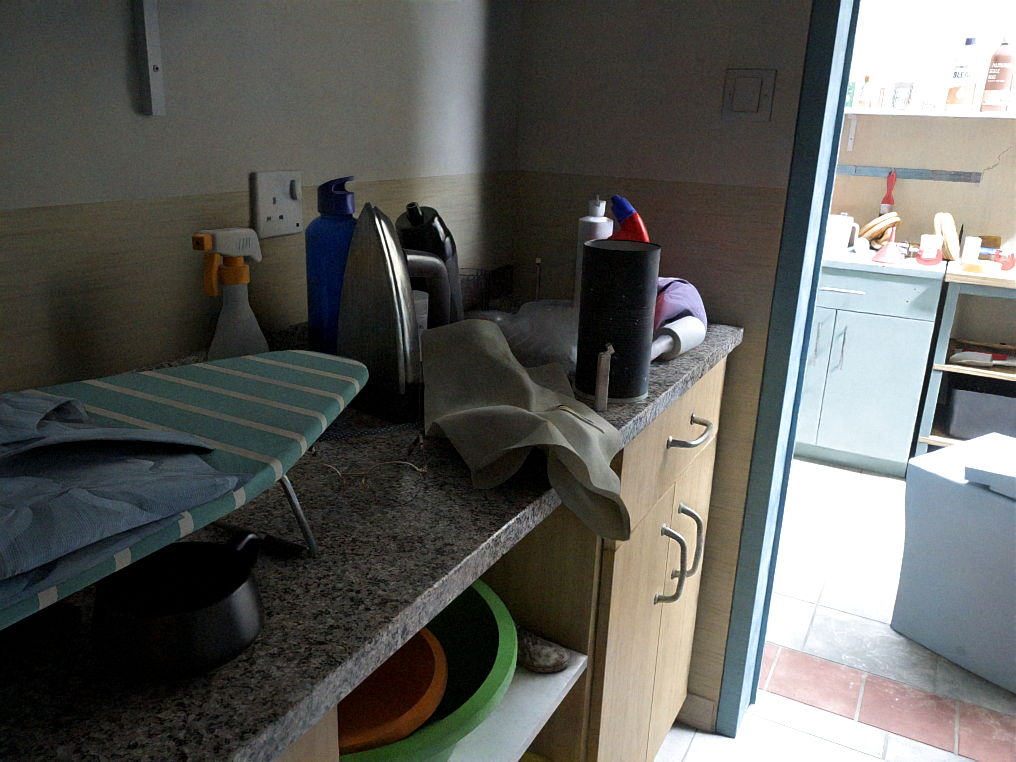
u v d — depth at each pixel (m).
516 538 0.777
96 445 0.561
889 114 3.108
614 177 1.598
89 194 0.874
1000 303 3.263
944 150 3.225
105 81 0.868
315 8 1.117
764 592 1.791
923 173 3.274
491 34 1.520
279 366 0.803
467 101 1.488
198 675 0.524
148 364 0.977
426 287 1.142
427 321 1.061
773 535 1.758
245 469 0.572
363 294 0.964
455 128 1.469
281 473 0.591
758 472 1.612
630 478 1.145
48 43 0.809
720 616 1.723
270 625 0.595
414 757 0.786
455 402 0.979
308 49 1.118
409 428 0.971
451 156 1.473
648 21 1.496
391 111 1.300
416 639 1.041
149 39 0.887
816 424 3.207
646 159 1.560
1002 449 2.113
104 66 0.864
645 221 1.590
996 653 1.979
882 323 3.006
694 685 1.793
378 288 0.944
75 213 0.864
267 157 1.087
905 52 3.205
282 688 0.531
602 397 1.051
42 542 0.395
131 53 0.889
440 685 0.944
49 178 0.833
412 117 1.351
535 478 0.854
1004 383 3.225
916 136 3.257
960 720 1.868
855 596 2.348
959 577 2.011
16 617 0.418
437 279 1.031
